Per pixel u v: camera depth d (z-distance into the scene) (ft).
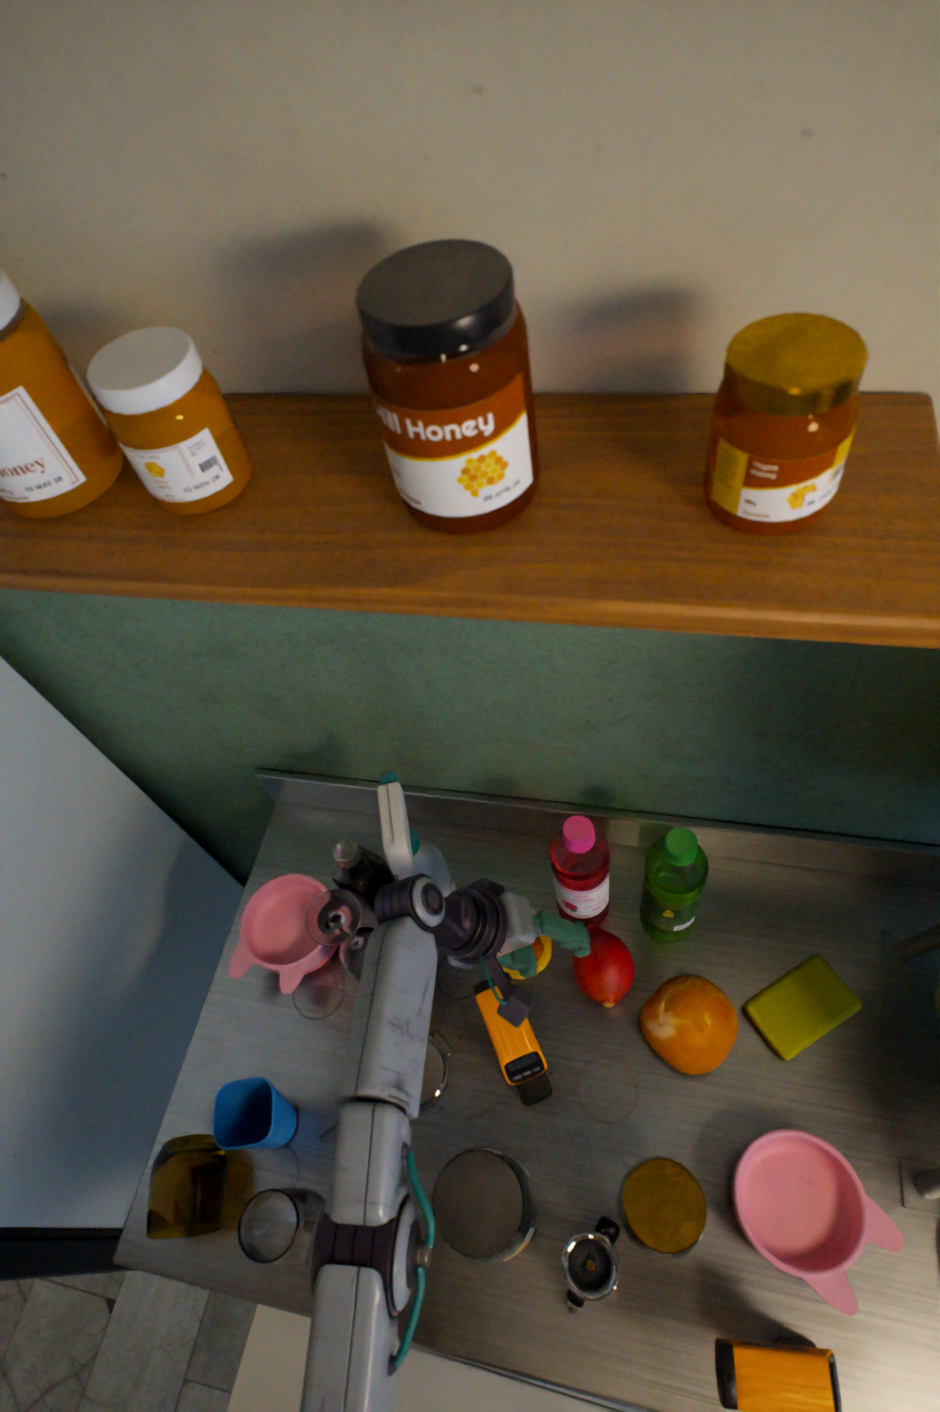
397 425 1.258
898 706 2.280
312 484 1.574
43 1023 3.248
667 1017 2.792
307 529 1.504
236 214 1.453
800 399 1.109
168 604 2.574
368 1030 1.918
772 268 1.350
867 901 3.087
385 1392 1.614
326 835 3.579
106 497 1.645
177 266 1.563
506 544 1.409
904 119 1.145
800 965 2.934
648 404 1.562
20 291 1.683
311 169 1.362
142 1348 4.754
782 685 2.303
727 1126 2.743
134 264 1.578
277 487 1.584
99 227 1.526
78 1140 3.523
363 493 1.538
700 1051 2.736
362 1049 1.893
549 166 1.286
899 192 1.222
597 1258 2.238
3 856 2.968
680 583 1.304
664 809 3.102
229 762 3.542
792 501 1.249
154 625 2.698
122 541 1.561
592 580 1.334
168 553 1.523
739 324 1.442
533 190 1.321
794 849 3.070
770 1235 2.493
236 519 1.549
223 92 1.288
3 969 3.016
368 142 1.309
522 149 1.273
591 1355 2.461
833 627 1.239
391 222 1.410
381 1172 1.728
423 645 2.487
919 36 1.067
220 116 1.319
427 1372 2.600
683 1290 2.516
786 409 1.126
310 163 1.354
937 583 1.231
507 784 3.186
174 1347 4.734
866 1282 2.463
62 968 3.329
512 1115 2.856
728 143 1.212
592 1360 2.454
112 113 1.348
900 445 1.404
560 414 1.583
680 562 1.329
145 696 3.158
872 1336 2.392
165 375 1.348
